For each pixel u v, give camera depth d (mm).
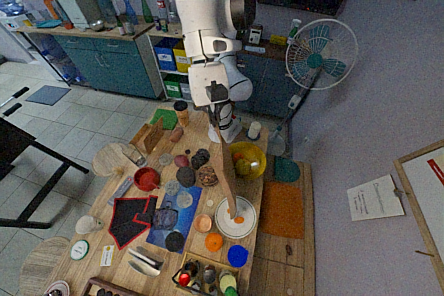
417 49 515
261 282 756
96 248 568
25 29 1517
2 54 2665
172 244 566
